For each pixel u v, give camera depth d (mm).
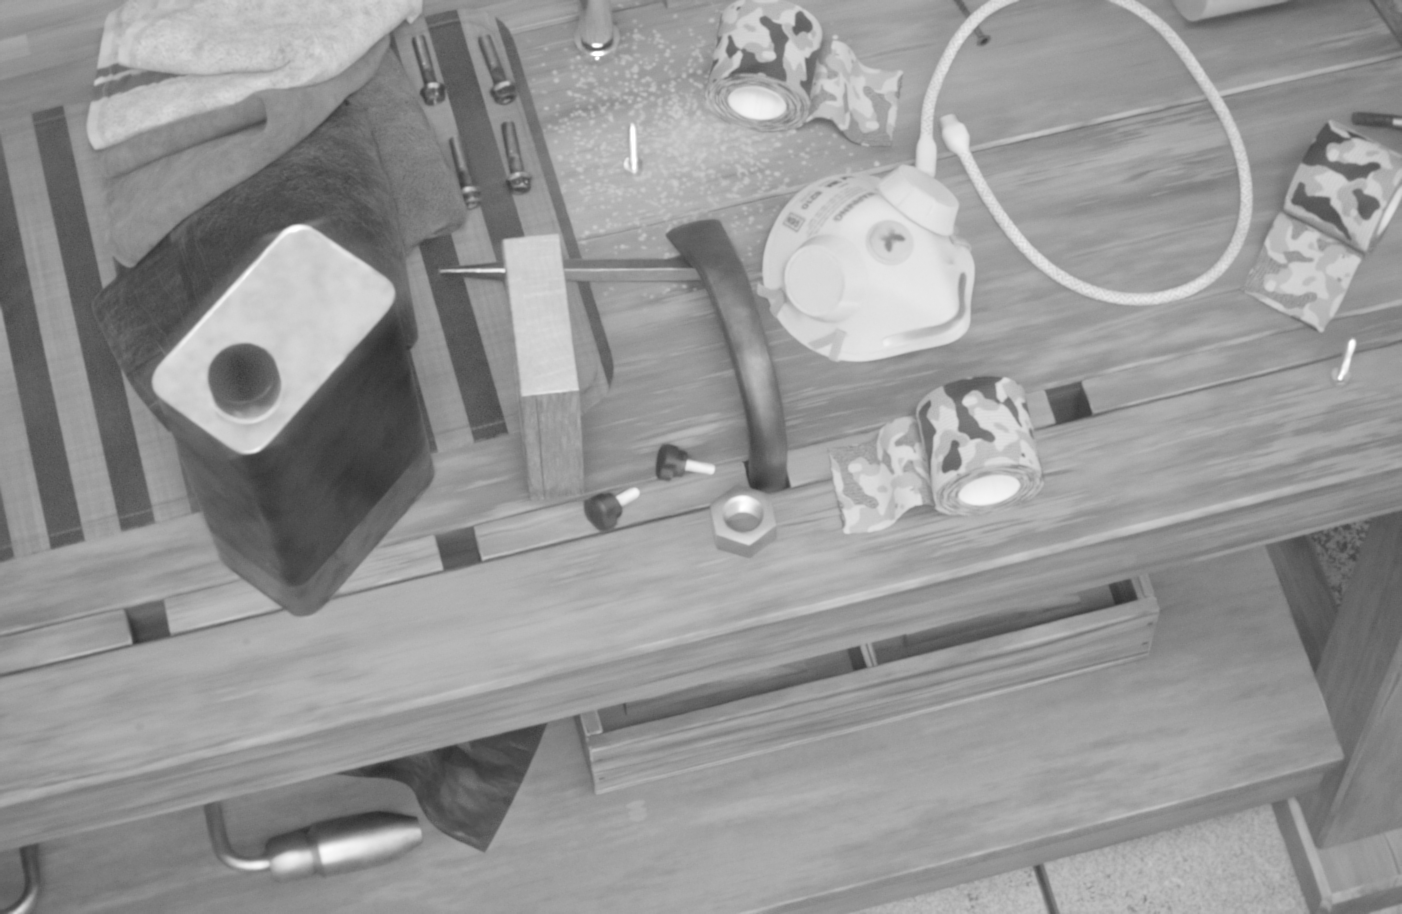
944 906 2496
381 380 1565
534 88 1813
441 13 1833
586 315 1741
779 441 1657
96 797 1641
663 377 1727
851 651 2325
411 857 2286
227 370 1491
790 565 1676
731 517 1689
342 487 1599
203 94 1737
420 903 2270
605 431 1713
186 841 2293
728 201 1777
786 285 1711
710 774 2313
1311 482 1694
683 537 1684
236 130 1724
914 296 1701
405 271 1715
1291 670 2343
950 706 2330
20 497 1695
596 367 1727
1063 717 2329
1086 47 1822
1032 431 1667
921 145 1780
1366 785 2344
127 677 1651
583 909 2267
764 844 2288
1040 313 1743
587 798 2305
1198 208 1772
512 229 1767
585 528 1687
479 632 1661
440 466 1705
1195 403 1716
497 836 2293
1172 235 1764
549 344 1586
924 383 1724
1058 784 2305
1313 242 1735
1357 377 1722
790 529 1685
